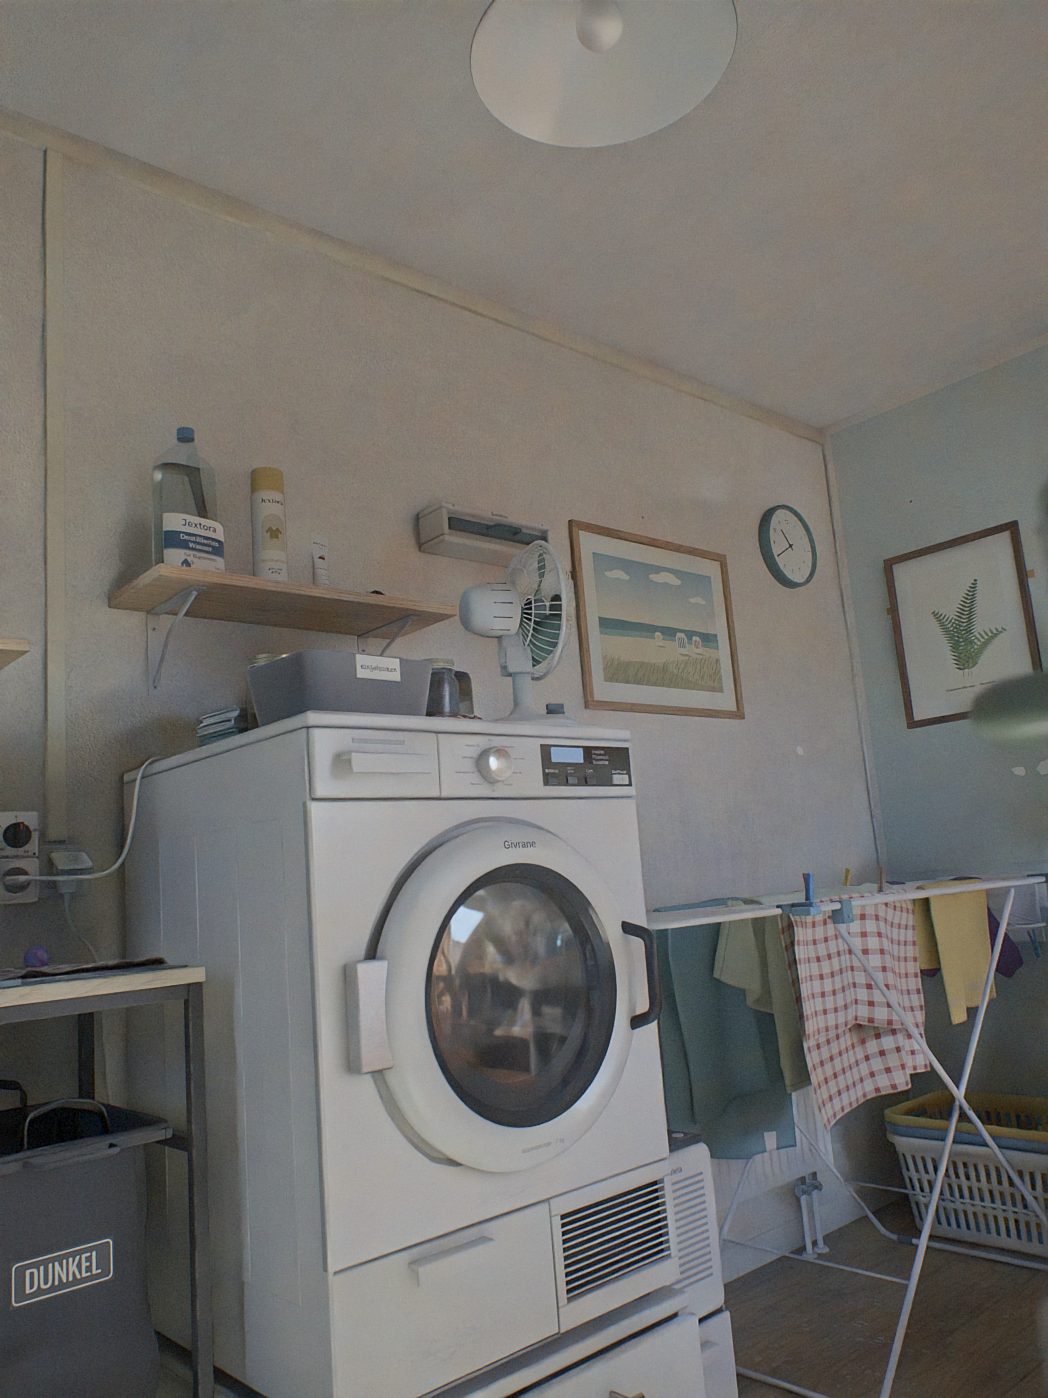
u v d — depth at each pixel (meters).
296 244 2.265
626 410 2.922
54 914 1.710
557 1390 1.383
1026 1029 2.983
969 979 2.459
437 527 2.297
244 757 1.456
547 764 1.594
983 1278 2.467
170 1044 1.579
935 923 2.373
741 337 2.937
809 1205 2.826
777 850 3.015
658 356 3.007
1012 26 1.902
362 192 2.208
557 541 2.645
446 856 1.404
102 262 1.970
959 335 3.025
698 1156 1.922
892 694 3.342
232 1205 1.409
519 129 1.474
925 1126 2.747
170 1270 1.538
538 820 1.571
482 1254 1.345
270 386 2.166
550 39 1.424
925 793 3.243
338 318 2.315
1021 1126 2.901
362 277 2.381
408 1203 1.314
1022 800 3.026
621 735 1.714
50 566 1.792
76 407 1.887
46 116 1.931
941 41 1.924
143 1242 1.358
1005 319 2.955
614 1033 1.536
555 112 1.487
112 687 1.839
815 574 3.414
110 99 1.903
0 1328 1.229
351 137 2.047
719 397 3.209
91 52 1.797
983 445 3.169
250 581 1.804
